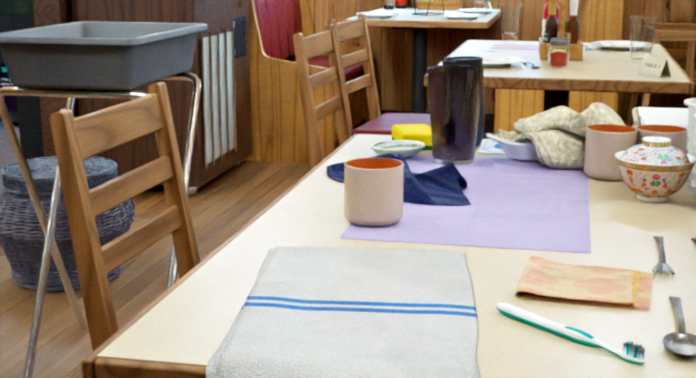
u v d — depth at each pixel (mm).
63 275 2973
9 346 2988
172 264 2745
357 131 3858
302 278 1146
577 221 1404
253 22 5412
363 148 1920
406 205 1494
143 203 4656
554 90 2970
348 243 1305
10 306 3319
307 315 1034
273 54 5868
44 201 3371
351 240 1318
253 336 970
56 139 1673
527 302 1091
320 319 1024
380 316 1033
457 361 922
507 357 944
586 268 1193
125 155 4790
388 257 1219
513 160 1812
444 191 1569
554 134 1738
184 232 2069
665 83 2898
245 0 5269
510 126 5264
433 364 911
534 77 2980
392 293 1101
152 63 2590
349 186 1372
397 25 5278
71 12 4717
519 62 3365
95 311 1730
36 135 5191
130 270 3695
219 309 1066
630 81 2918
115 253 1797
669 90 2901
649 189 1500
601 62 3374
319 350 944
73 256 3421
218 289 1128
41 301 2794
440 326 1005
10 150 5845
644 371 914
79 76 2484
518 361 935
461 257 1229
